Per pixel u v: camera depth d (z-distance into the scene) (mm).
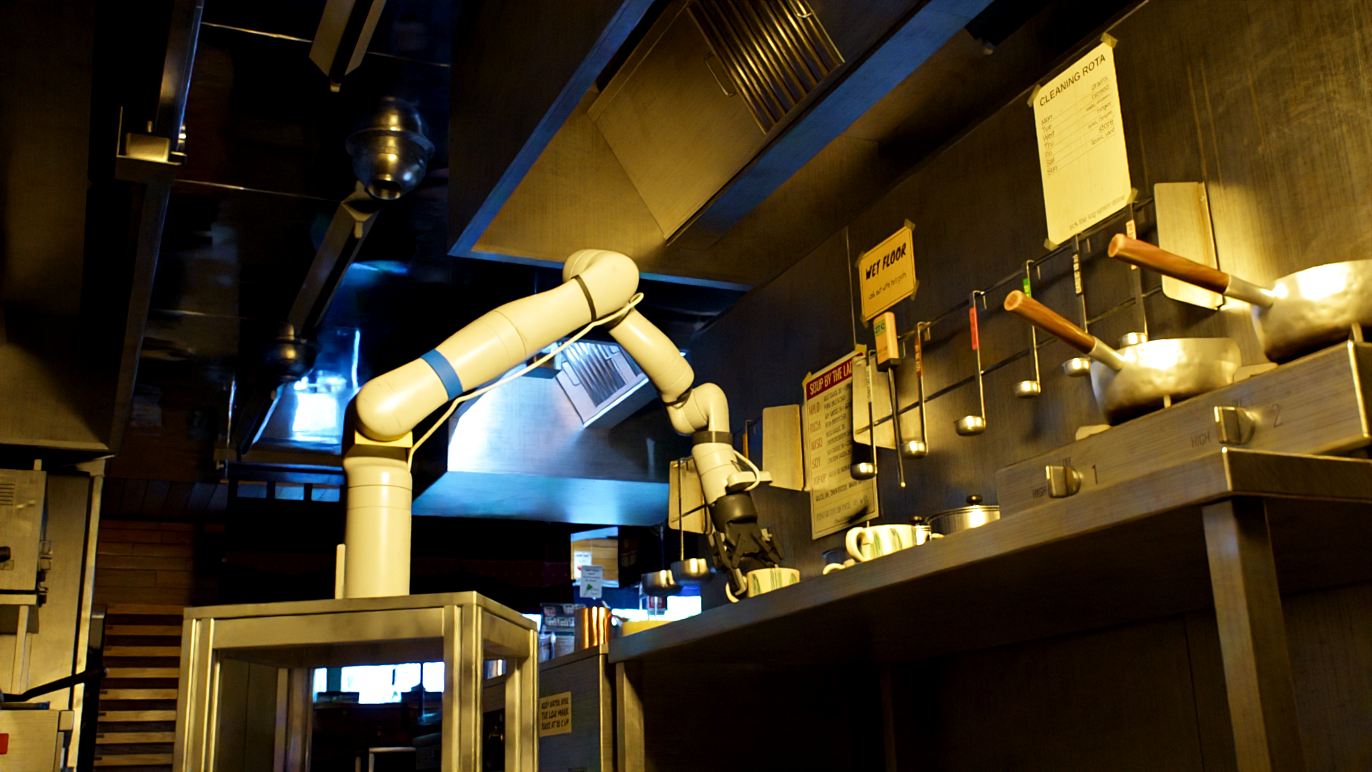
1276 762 1107
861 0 2910
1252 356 1961
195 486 8773
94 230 4718
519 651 1922
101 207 4501
